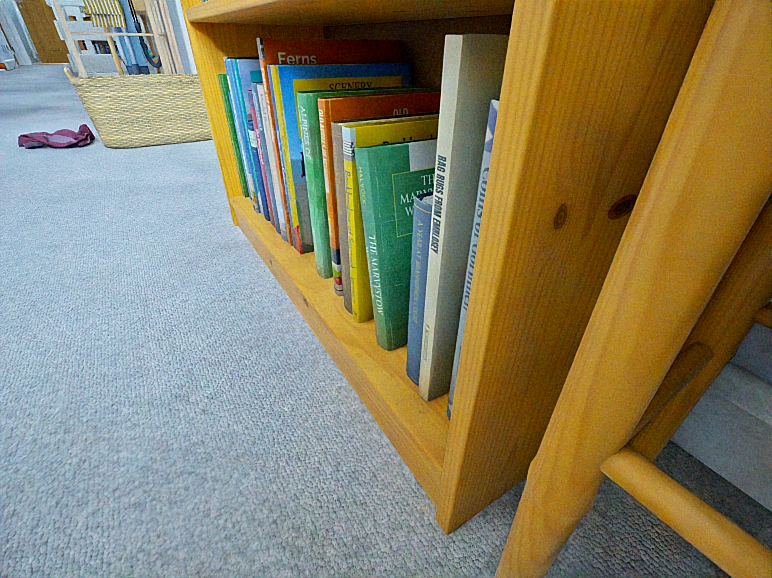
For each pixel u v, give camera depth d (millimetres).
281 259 631
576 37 142
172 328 593
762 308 275
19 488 379
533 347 251
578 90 156
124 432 435
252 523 354
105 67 4750
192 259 782
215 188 1162
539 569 245
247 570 322
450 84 228
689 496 157
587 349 158
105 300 655
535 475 210
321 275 581
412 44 593
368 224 381
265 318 617
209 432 436
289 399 478
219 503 369
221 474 394
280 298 666
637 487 165
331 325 485
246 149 727
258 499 373
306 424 447
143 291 680
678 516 154
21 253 796
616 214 225
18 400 472
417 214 305
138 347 556
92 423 445
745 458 372
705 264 117
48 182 1193
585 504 198
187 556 331
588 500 196
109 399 475
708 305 299
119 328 592
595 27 144
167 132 1616
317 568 324
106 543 339
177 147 1606
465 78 224
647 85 180
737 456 378
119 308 636
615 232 236
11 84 3769
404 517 360
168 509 364
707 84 101
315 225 536
